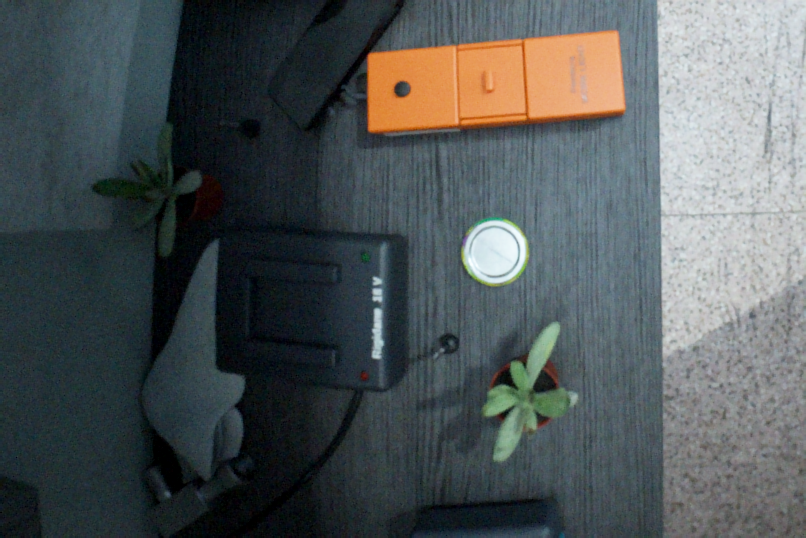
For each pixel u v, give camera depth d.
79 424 0.351
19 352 0.312
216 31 0.522
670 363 1.264
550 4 0.528
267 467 0.426
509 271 0.468
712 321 1.287
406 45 0.519
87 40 0.404
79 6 0.396
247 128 0.488
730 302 1.298
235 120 0.501
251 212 0.481
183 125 0.499
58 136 0.371
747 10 1.464
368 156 0.495
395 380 0.419
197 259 0.470
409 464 0.432
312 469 0.420
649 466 0.434
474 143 0.498
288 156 0.494
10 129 0.328
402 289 0.451
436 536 0.370
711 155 1.379
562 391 0.374
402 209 0.484
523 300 0.467
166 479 0.407
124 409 0.401
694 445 1.218
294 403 0.442
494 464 0.433
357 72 0.513
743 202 1.353
